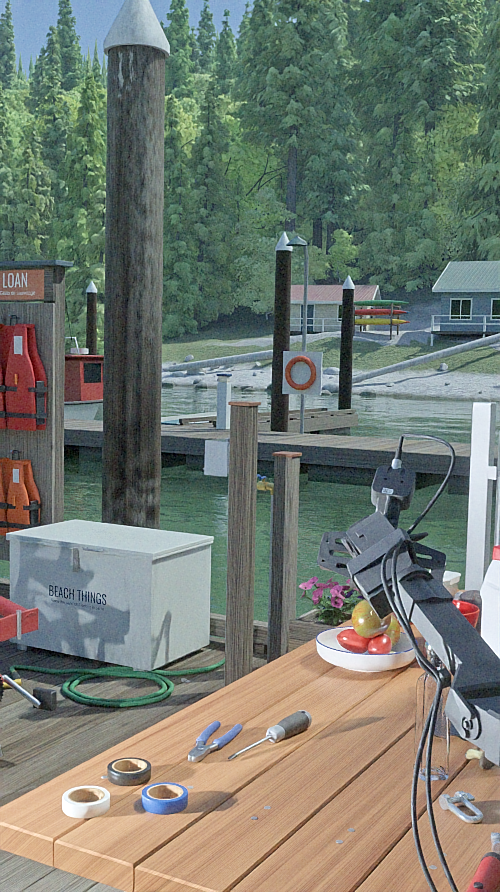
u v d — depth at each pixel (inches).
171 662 183.94
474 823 56.76
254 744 66.57
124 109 209.09
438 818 57.39
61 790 59.93
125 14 208.91
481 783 62.30
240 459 162.89
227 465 164.38
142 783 61.01
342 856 52.75
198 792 60.09
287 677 82.13
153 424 217.11
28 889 105.30
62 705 160.52
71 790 58.23
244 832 55.16
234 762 64.66
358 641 86.19
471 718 32.79
